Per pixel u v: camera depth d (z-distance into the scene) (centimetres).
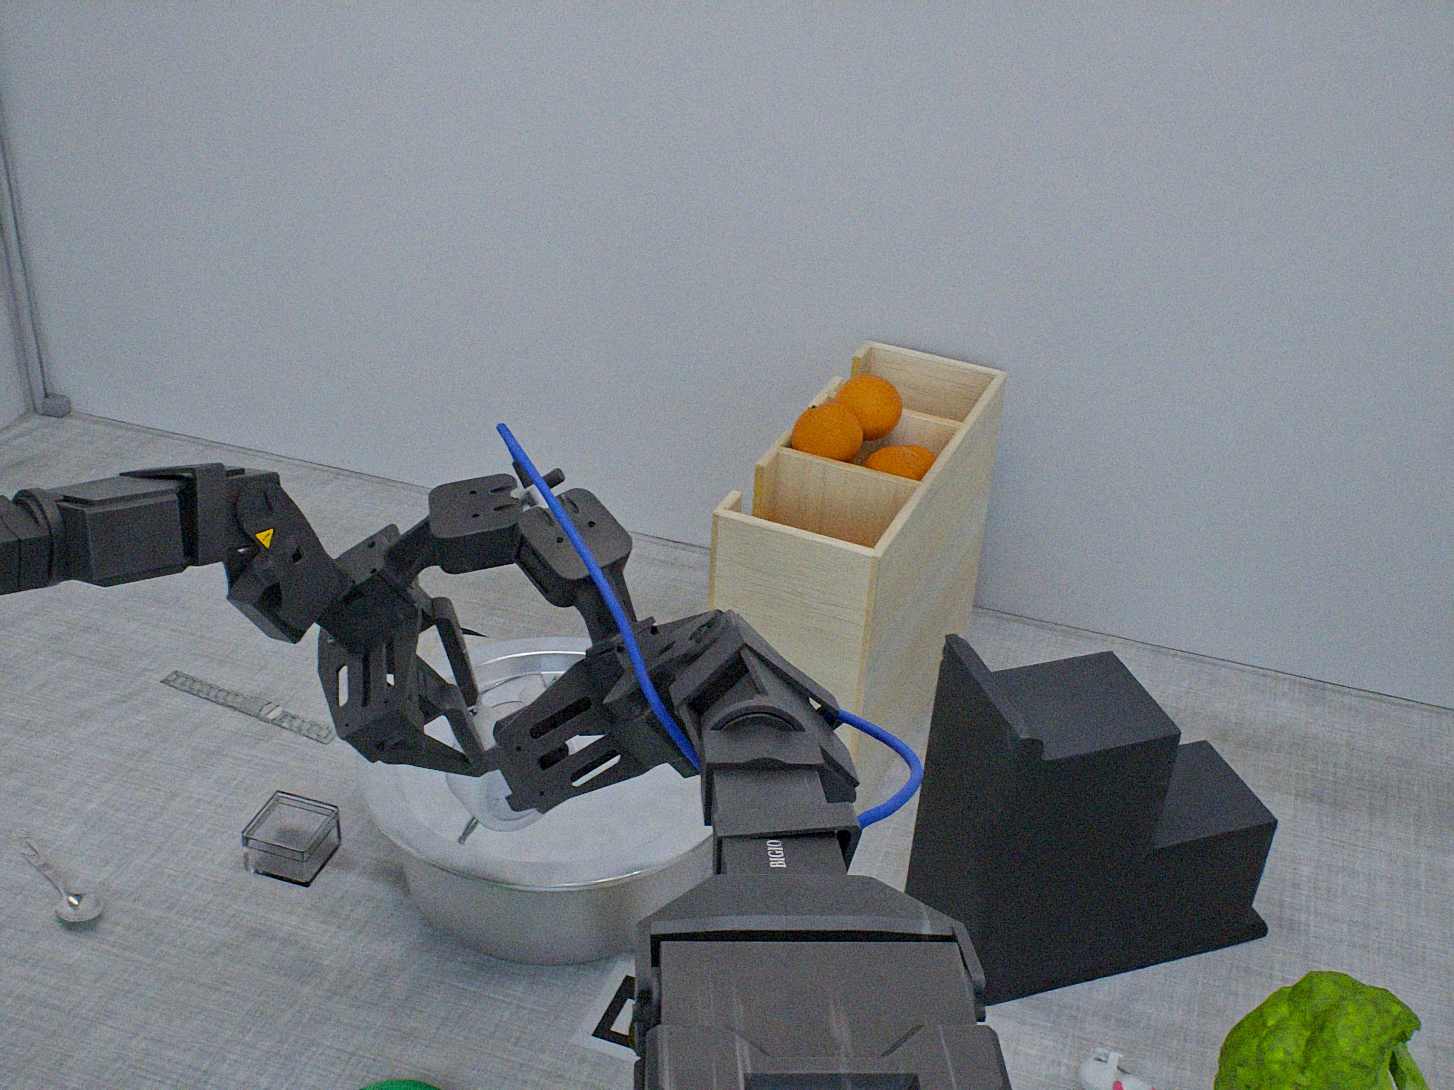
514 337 155.7
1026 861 107.6
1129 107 128.9
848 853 60.5
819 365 147.6
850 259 141.9
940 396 141.1
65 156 161.0
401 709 86.9
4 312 169.5
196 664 141.6
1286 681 147.6
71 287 168.6
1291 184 128.0
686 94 139.2
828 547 115.2
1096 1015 114.3
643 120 141.4
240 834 124.7
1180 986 116.9
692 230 145.0
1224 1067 101.5
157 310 166.7
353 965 114.6
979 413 132.2
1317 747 140.0
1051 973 114.8
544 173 146.6
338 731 87.5
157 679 139.6
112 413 175.1
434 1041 109.5
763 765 66.0
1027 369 141.9
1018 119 131.9
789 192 140.6
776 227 142.5
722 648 75.3
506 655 125.9
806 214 141.1
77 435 172.4
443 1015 111.4
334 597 89.2
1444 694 144.9
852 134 136.5
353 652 91.4
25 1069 106.0
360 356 162.0
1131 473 143.6
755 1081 45.8
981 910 109.8
